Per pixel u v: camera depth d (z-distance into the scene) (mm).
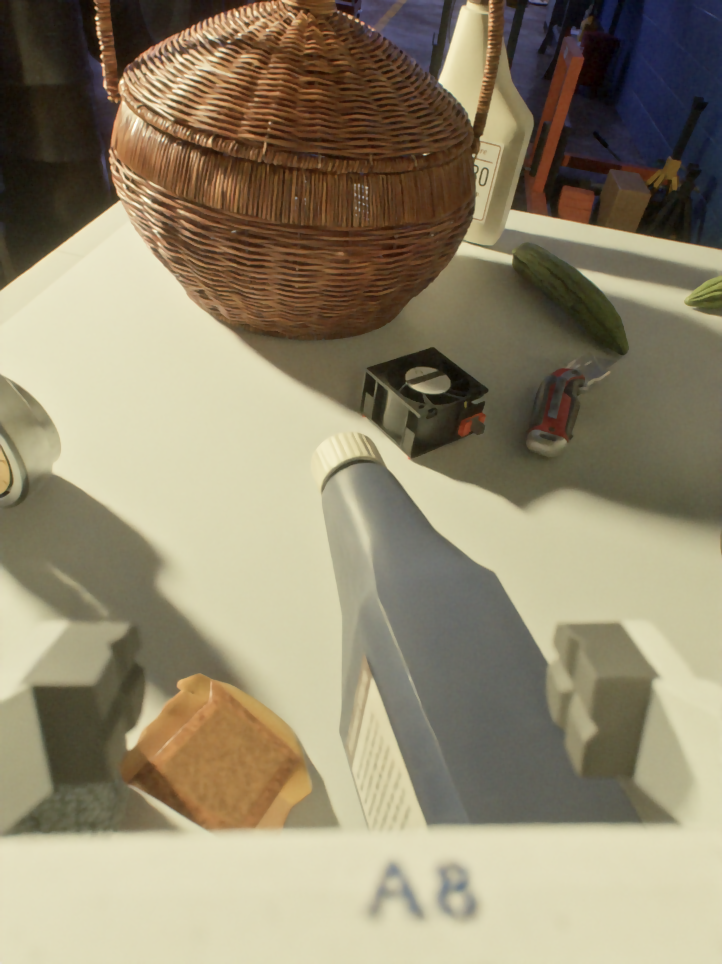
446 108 477
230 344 509
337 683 310
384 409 446
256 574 350
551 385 491
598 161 3578
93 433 413
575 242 766
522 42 7162
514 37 4270
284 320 499
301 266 437
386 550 242
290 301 470
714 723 80
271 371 490
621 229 3036
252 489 396
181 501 381
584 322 590
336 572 282
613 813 172
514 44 4295
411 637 207
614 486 447
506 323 597
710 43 3592
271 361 500
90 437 410
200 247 440
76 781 90
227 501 386
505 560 383
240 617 329
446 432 442
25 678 85
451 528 396
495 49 483
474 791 172
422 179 442
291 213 416
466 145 472
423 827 184
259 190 418
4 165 2184
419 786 185
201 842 53
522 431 479
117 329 502
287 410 458
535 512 417
